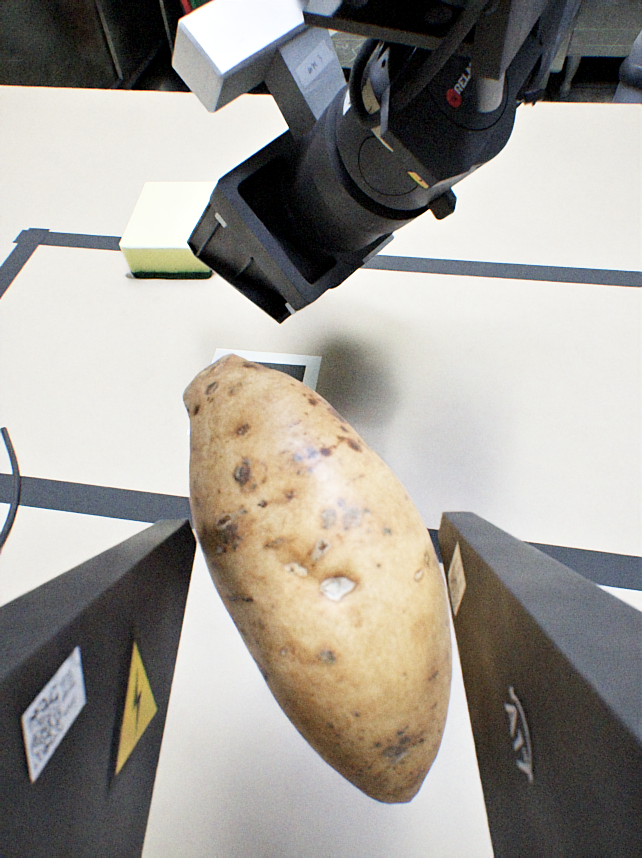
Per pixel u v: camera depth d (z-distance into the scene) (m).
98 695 0.079
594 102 2.115
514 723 0.075
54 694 0.066
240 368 0.134
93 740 0.077
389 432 0.350
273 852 0.229
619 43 1.926
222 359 0.138
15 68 1.470
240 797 0.240
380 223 0.244
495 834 0.089
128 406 0.370
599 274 0.431
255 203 0.283
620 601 0.072
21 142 0.585
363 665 0.109
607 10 1.860
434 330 0.402
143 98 0.636
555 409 0.356
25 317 0.425
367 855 0.227
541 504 0.317
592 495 0.319
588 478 0.326
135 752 0.091
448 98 0.190
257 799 0.239
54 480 0.338
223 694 0.264
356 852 0.228
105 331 0.413
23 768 0.060
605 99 2.126
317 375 0.380
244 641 0.127
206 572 0.300
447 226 0.474
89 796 0.075
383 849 0.228
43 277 0.453
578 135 0.554
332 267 0.287
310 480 0.117
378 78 0.193
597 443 0.340
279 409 0.124
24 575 0.303
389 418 0.357
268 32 0.222
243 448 0.122
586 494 0.320
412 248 0.459
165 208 0.450
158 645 0.104
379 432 0.350
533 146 0.545
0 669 0.059
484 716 0.093
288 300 0.292
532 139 0.553
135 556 0.099
